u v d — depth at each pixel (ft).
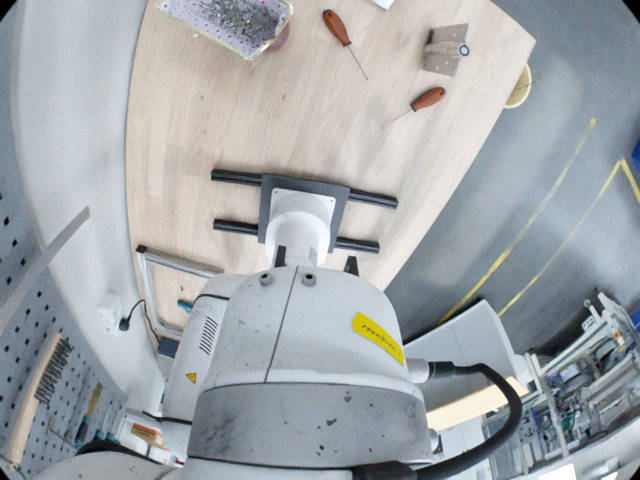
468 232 5.641
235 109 1.516
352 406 0.173
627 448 6.855
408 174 1.793
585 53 2.629
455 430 12.688
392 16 1.139
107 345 2.057
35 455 0.592
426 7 1.075
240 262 2.320
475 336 6.473
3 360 0.554
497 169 4.630
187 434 0.652
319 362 0.238
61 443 0.910
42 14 0.382
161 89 1.382
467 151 1.655
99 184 1.501
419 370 0.321
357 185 1.859
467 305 7.332
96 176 1.432
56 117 0.832
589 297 7.667
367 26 1.192
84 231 1.450
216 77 1.375
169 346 3.136
